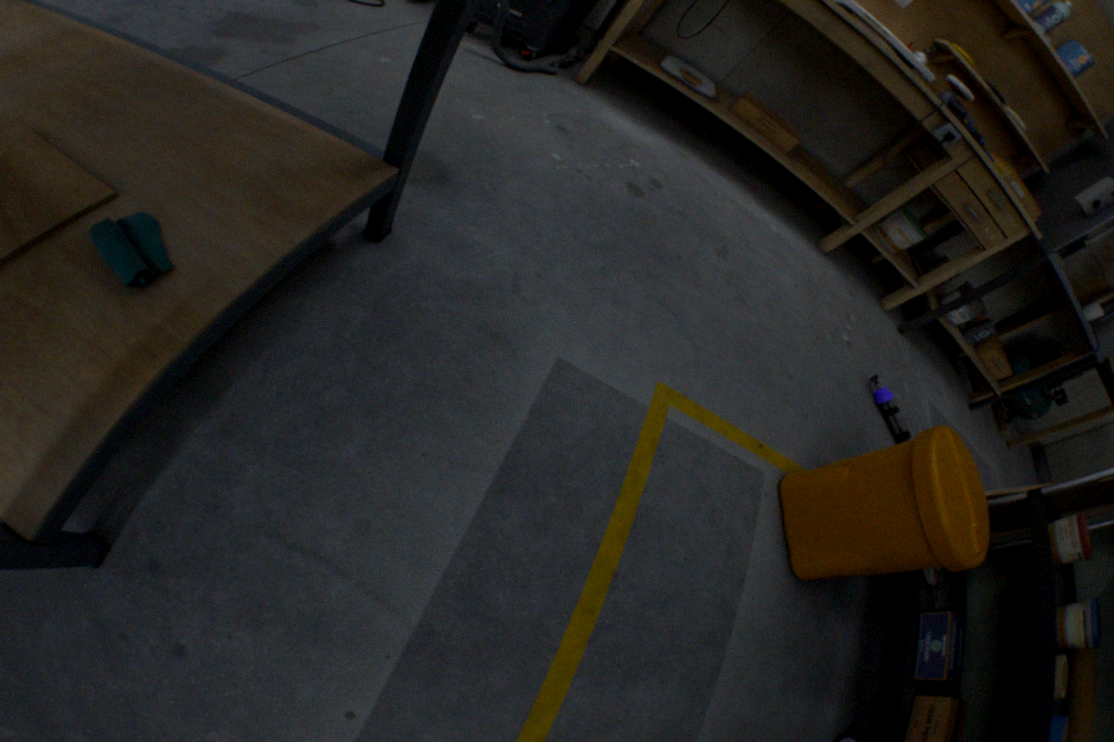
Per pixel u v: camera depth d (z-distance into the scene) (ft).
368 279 2.563
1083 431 7.984
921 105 3.804
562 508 2.438
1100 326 4.881
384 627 1.744
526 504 2.359
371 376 2.307
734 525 2.918
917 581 2.901
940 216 6.003
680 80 5.001
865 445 4.225
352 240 2.633
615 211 4.011
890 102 5.089
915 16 3.819
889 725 2.040
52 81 1.341
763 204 5.878
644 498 2.704
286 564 1.692
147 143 1.535
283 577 1.658
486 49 4.733
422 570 1.958
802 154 6.034
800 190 7.024
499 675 1.837
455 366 2.563
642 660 2.168
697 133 6.163
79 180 1.268
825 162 6.396
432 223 2.983
